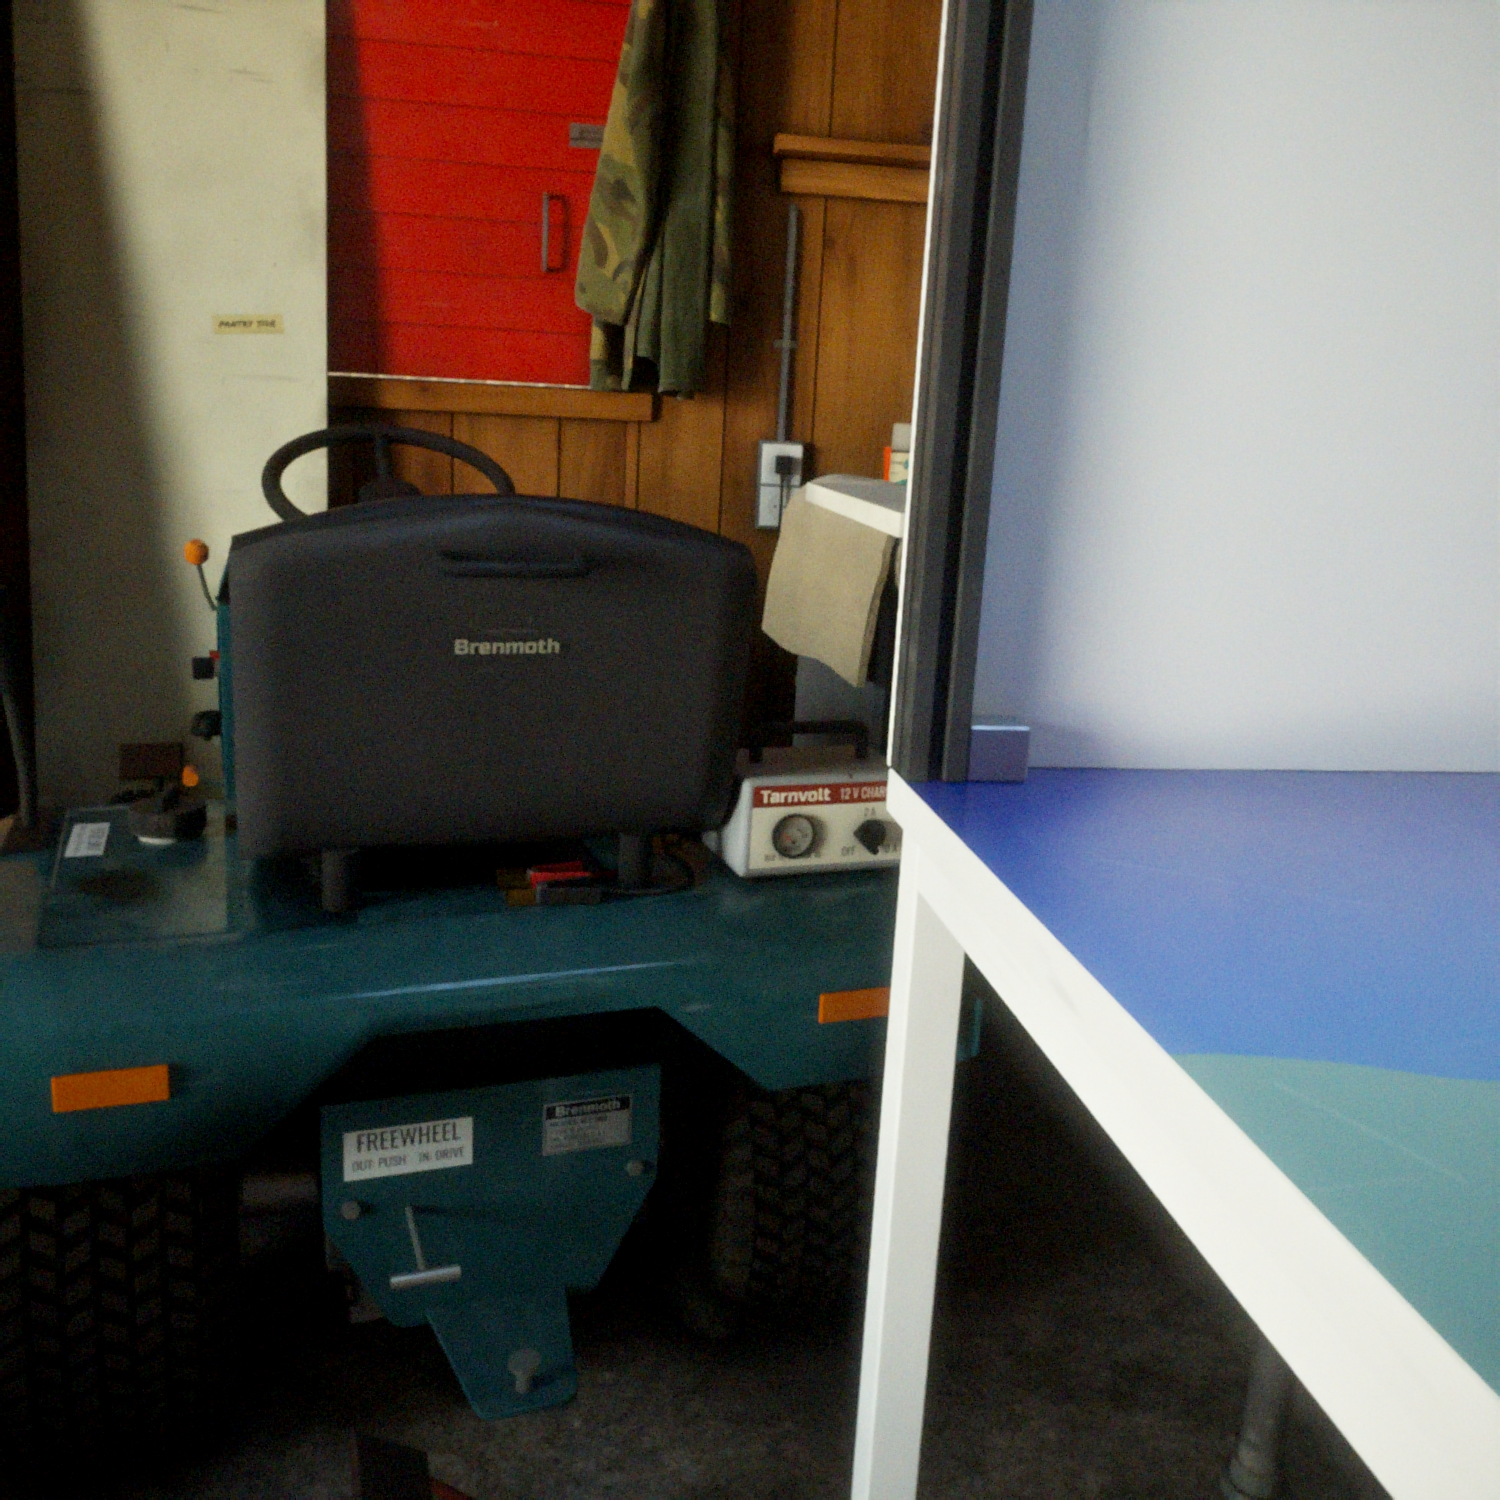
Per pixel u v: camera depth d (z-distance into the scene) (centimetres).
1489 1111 47.8
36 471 265.4
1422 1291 37.5
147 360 265.9
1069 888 68.7
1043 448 87.4
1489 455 92.1
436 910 129.5
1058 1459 153.5
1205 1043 52.0
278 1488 143.8
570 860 156.7
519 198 280.6
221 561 272.7
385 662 120.1
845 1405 160.2
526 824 132.5
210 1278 130.1
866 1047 137.0
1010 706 91.1
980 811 81.4
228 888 132.4
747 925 134.0
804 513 213.3
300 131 264.8
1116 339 86.5
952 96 78.9
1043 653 90.6
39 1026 109.9
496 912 129.9
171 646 273.3
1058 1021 64.0
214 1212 131.0
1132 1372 168.3
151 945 118.5
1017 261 84.5
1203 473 89.4
